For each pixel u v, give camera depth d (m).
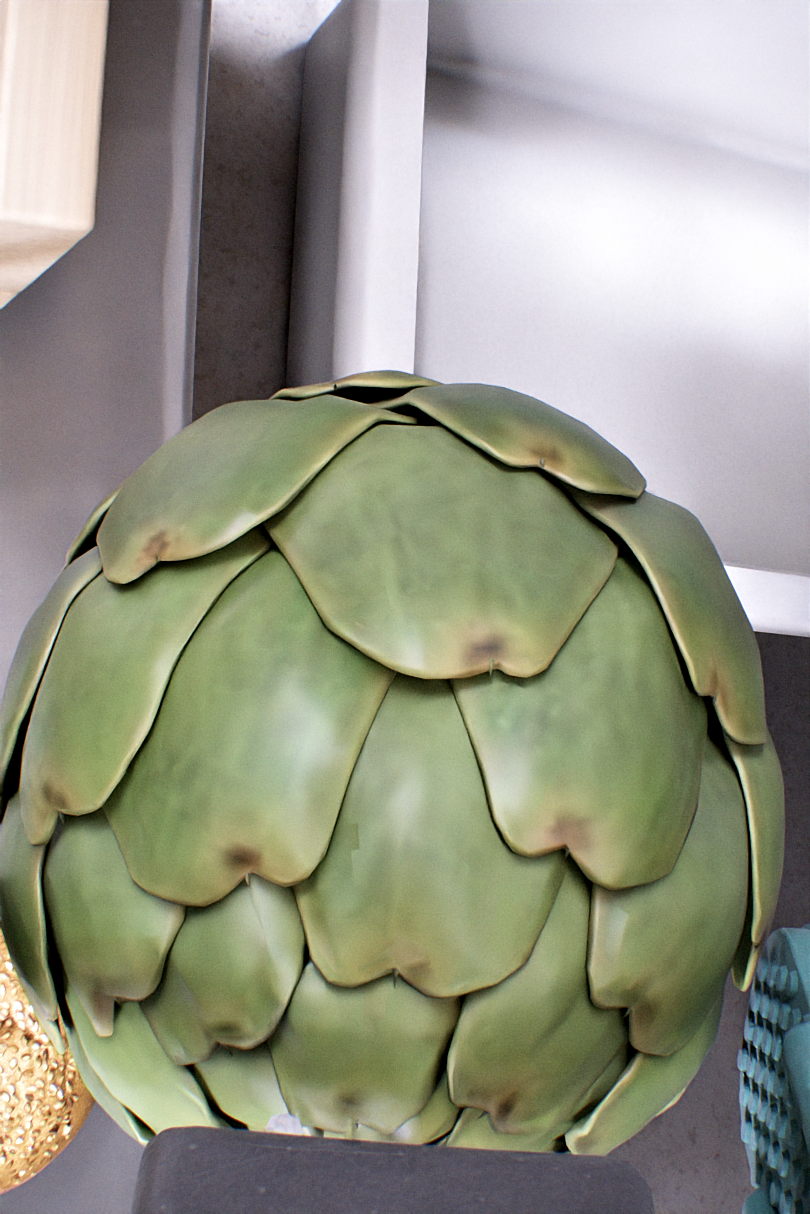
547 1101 0.190
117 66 0.416
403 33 0.739
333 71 0.836
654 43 0.899
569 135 0.953
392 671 0.190
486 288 0.918
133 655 0.195
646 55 0.912
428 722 0.186
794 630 0.815
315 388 0.228
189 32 0.426
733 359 0.987
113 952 0.189
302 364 0.833
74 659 0.200
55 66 0.315
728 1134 0.934
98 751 0.192
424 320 0.899
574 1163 0.112
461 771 0.184
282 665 0.186
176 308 0.417
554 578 0.196
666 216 0.977
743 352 0.991
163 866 0.185
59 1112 0.353
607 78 0.937
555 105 0.951
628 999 0.189
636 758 0.190
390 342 0.720
